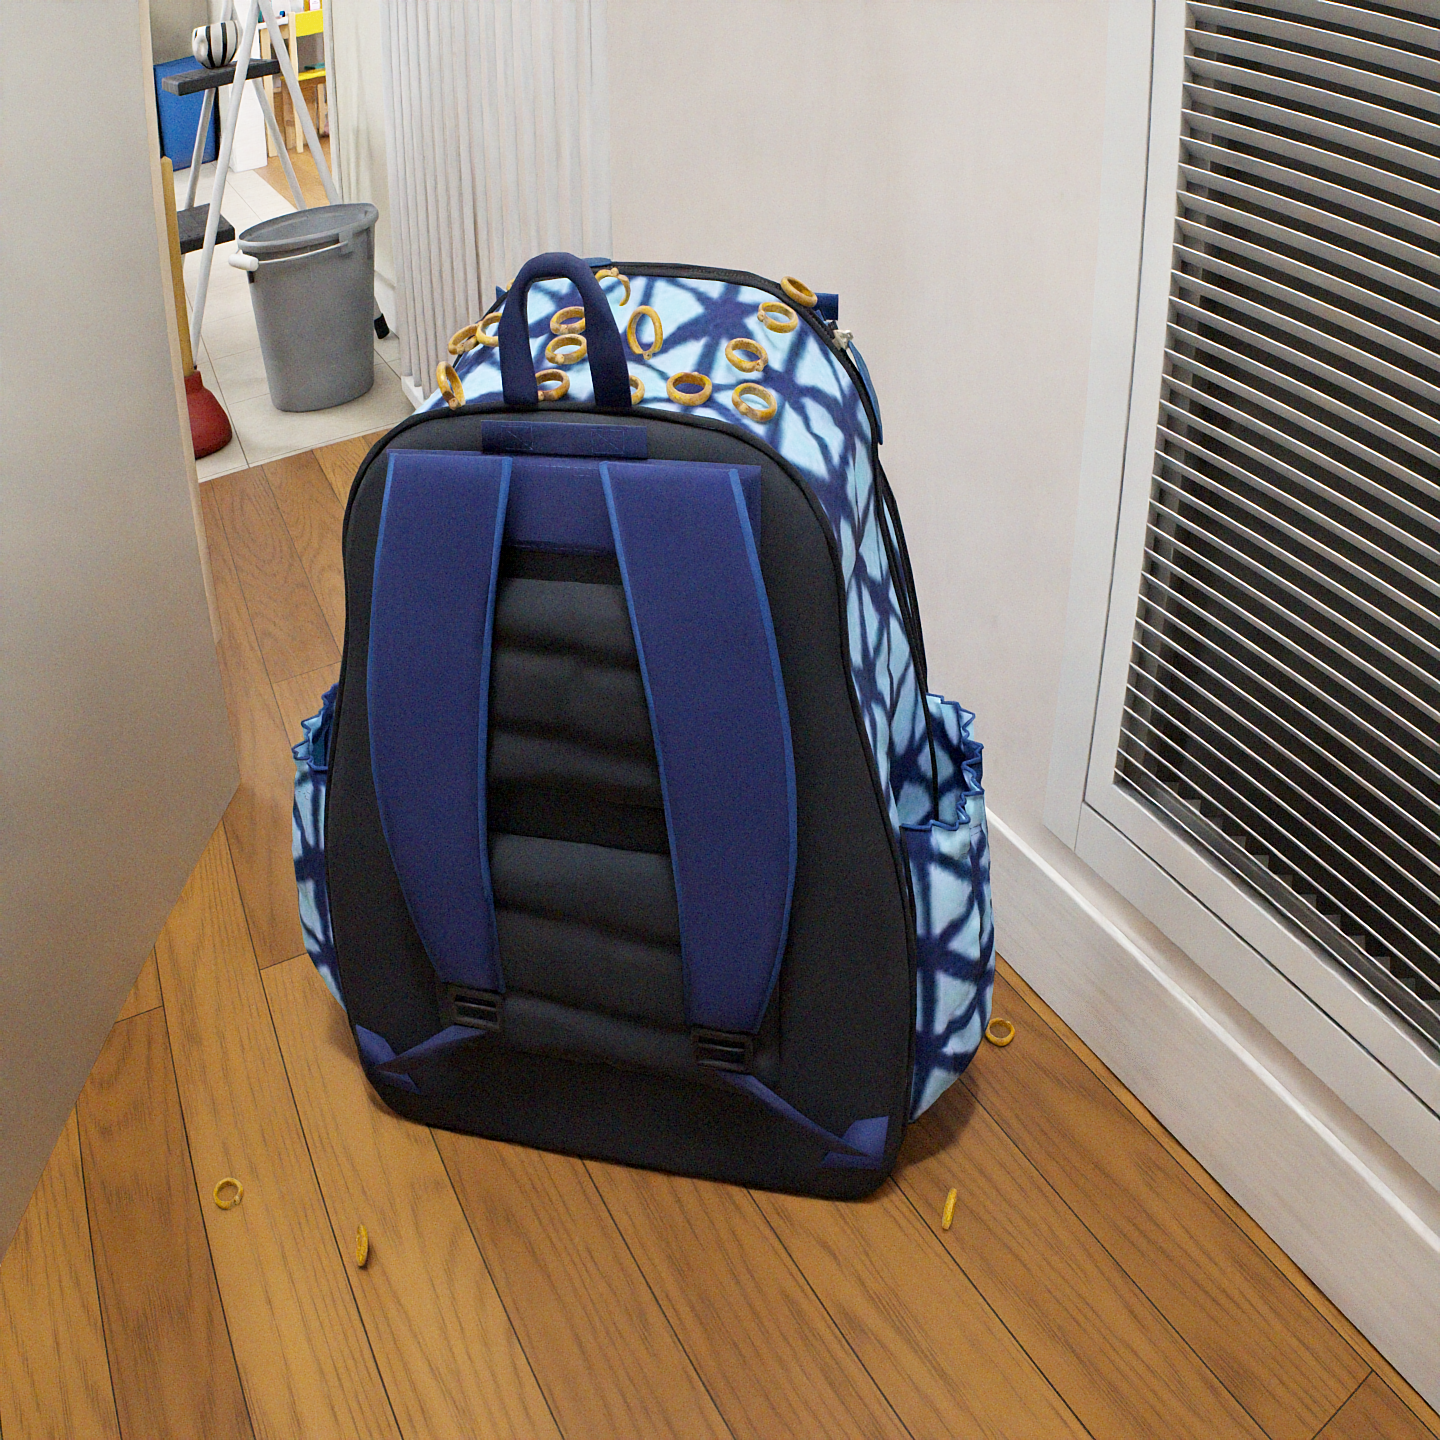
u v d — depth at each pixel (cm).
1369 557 54.7
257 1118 75.1
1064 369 69.8
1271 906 63.8
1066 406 70.4
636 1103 70.1
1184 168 57.2
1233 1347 60.4
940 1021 66.1
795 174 90.8
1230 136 54.5
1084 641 73.1
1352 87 48.0
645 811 61.1
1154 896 71.7
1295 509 56.9
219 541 148.0
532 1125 72.8
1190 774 70.2
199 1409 57.6
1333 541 56.3
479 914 63.3
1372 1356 58.2
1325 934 61.2
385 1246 67.8
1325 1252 61.5
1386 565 54.7
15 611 68.3
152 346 85.4
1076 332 68.1
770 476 52.8
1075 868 78.9
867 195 83.3
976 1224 69.1
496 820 63.2
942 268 77.9
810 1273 66.9
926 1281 66.1
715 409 54.3
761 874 58.3
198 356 219.0
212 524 152.5
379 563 55.8
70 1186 68.9
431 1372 61.2
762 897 58.9
